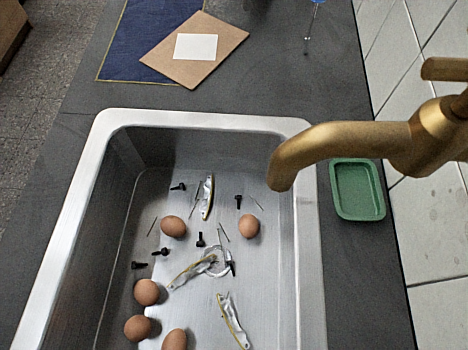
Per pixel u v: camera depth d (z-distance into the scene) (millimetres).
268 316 536
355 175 479
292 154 183
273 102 560
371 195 462
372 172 466
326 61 609
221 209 635
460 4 330
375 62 547
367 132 163
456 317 305
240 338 511
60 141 525
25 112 1663
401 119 441
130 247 600
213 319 535
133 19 682
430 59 122
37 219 456
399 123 166
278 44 636
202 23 664
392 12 492
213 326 530
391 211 460
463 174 309
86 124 542
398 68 460
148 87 583
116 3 713
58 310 408
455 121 142
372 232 438
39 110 1669
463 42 322
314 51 623
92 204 482
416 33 416
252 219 580
